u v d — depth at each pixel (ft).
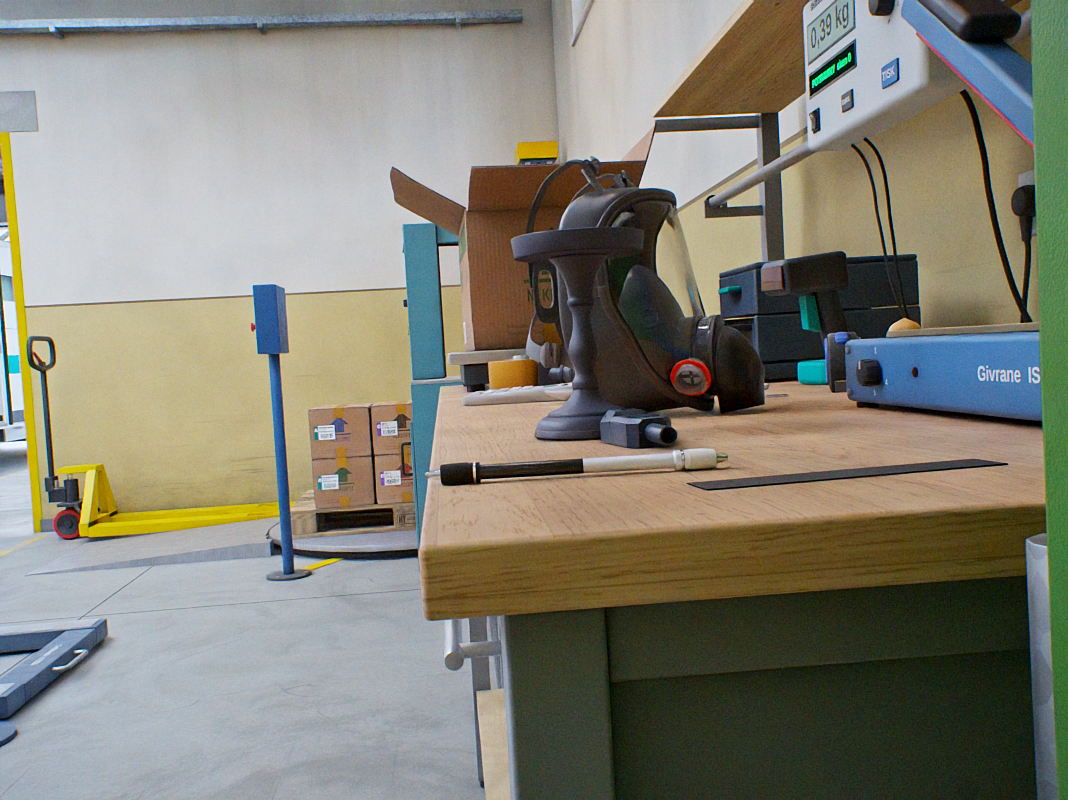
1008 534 1.245
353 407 16.748
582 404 2.470
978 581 1.376
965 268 5.235
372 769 7.779
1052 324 0.730
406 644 11.093
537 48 21.320
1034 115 0.739
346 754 8.105
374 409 16.782
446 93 21.192
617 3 14.102
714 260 9.940
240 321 21.015
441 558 1.185
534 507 1.420
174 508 21.056
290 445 21.211
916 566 1.237
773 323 4.901
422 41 21.104
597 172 2.985
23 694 9.733
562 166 3.049
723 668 1.350
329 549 15.991
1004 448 1.791
